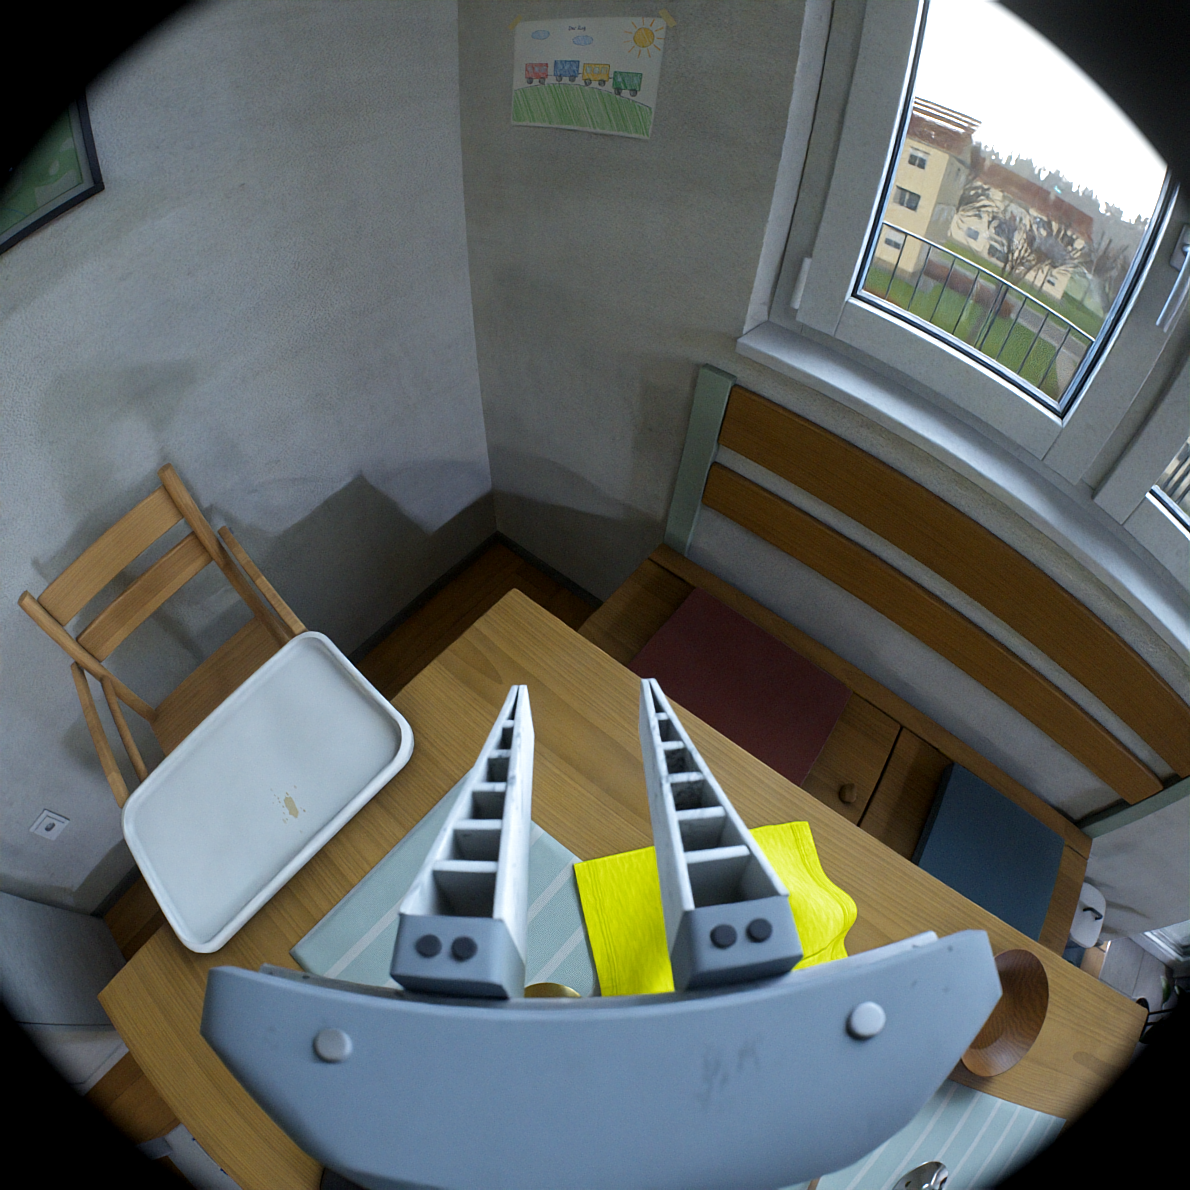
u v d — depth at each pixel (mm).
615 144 599
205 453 735
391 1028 53
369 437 1050
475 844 98
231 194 493
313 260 692
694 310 745
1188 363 297
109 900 856
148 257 450
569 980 418
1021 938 404
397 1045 51
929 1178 216
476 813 107
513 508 1534
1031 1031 301
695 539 1109
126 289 451
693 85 463
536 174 715
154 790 466
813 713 874
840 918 418
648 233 691
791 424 745
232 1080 289
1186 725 445
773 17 326
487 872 86
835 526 842
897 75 340
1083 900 733
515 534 1631
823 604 975
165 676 865
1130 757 568
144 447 621
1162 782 526
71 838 717
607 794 539
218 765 501
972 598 695
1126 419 432
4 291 274
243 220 541
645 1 380
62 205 272
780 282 705
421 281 906
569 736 577
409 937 72
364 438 1040
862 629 942
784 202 565
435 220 829
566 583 1594
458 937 72
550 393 1098
